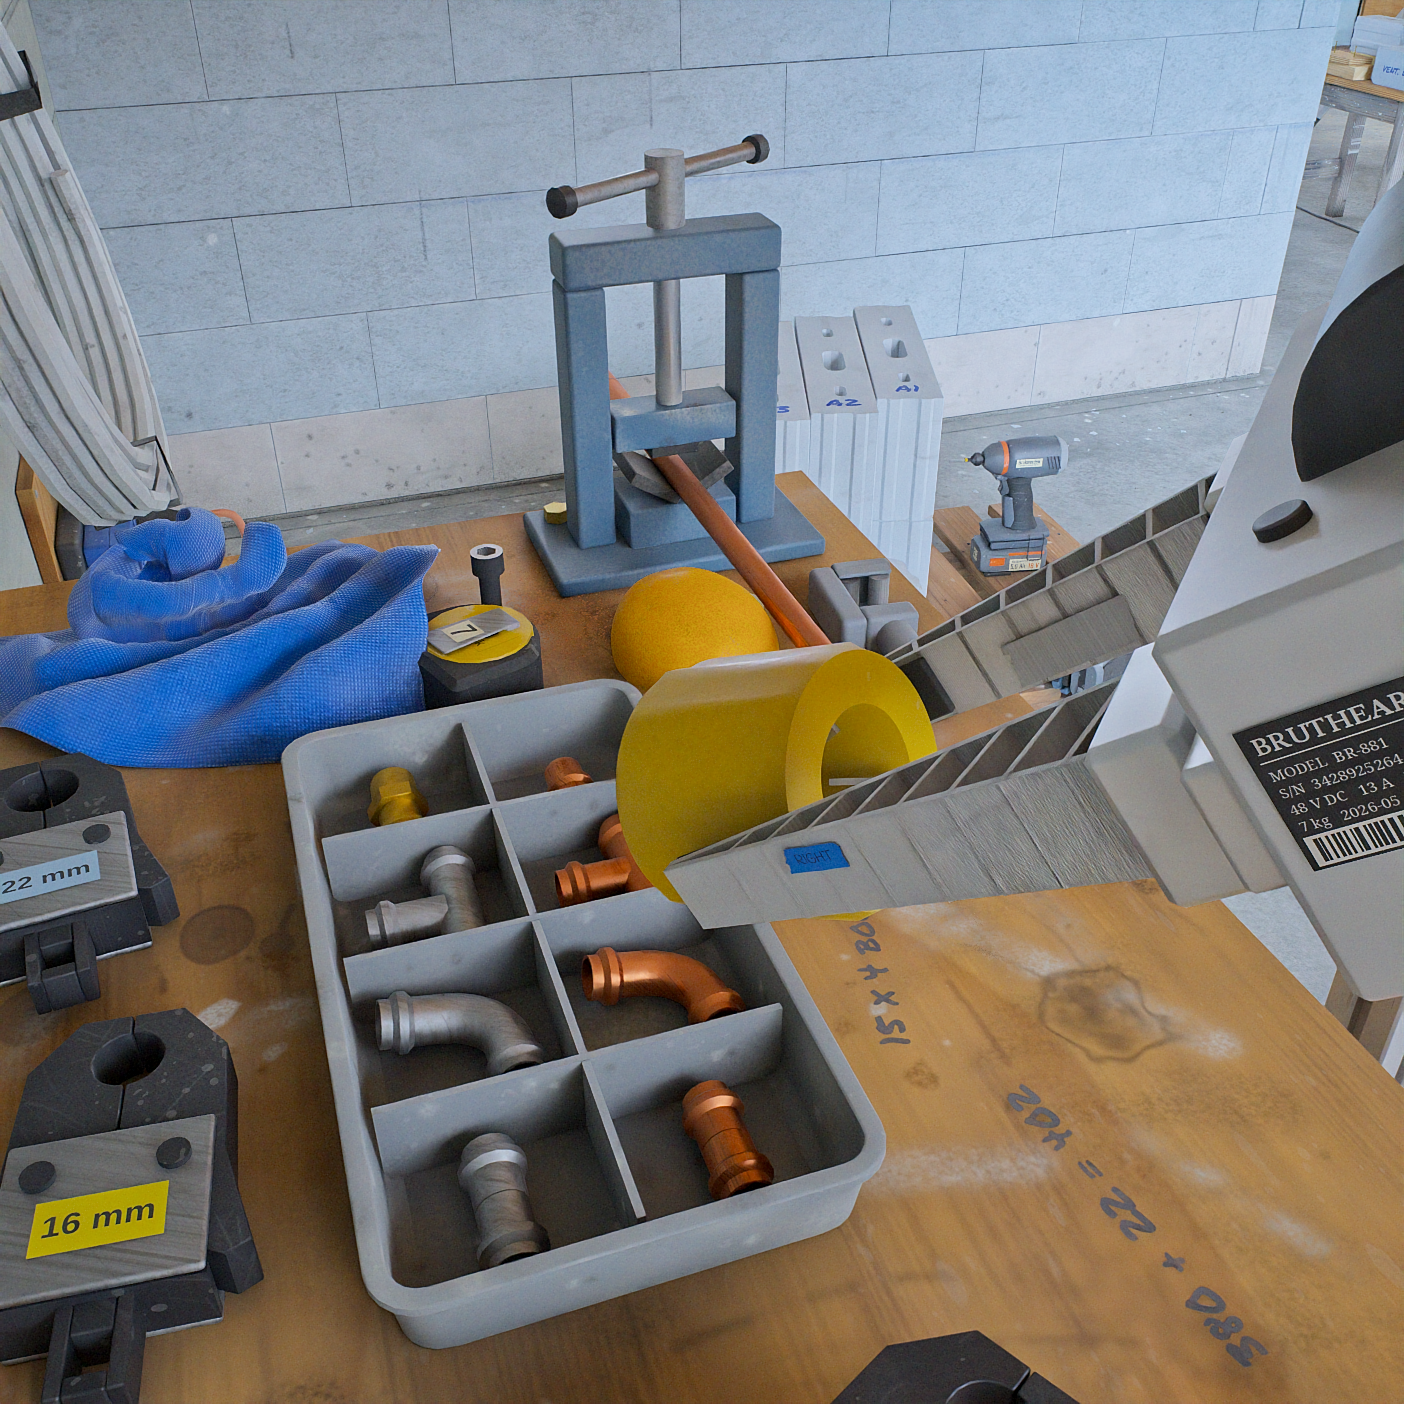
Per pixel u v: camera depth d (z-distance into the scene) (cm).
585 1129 49.9
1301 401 15.3
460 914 56.2
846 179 292.0
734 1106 48.6
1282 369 20.8
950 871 19.3
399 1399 41.9
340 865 58.9
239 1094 51.7
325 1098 51.5
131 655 73.5
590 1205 47.2
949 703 26.1
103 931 56.8
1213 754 14.6
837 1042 53.6
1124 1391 42.0
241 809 66.0
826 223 295.7
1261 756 14.2
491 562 75.9
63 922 55.8
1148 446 319.4
